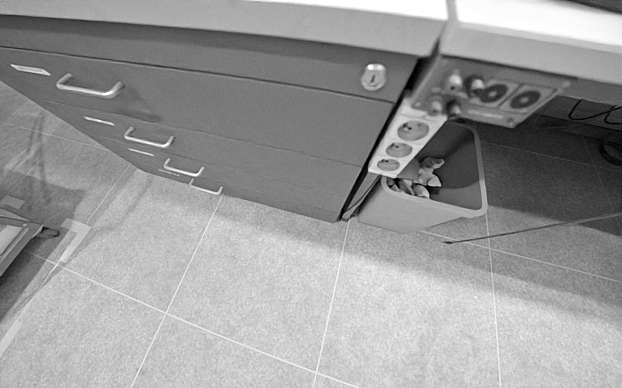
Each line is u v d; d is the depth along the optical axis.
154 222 0.830
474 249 0.740
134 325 0.664
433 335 0.628
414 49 0.159
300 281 0.715
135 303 0.695
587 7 0.140
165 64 0.264
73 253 0.780
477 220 0.789
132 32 0.230
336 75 0.212
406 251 0.748
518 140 0.959
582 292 0.660
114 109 0.426
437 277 0.703
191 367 0.610
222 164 0.545
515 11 0.138
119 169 0.958
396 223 0.677
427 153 0.687
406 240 0.765
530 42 0.132
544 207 0.803
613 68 0.129
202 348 0.632
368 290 0.694
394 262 0.732
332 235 0.784
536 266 0.704
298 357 0.616
